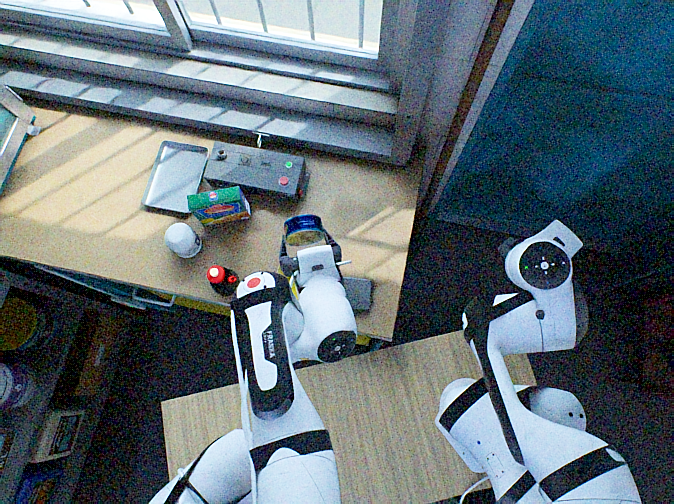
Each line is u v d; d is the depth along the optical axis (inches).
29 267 59.24
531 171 64.74
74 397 75.32
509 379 26.27
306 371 47.31
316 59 47.69
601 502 20.78
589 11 38.49
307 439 23.04
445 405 33.25
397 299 46.02
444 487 44.03
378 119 48.43
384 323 45.37
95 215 49.16
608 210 70.81
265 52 48.48
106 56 49.45
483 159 64.42
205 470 31.00
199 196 44.02
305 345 29.57
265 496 21.59
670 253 68.92
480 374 46.92
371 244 47.70
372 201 49.06
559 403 31.89
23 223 49.05
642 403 77.97
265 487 21.86
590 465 21.73
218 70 48.69
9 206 49.63
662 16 37.50
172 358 81.46
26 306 59.36
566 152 58.55
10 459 58.90
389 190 49.39
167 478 75.96
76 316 64.03
